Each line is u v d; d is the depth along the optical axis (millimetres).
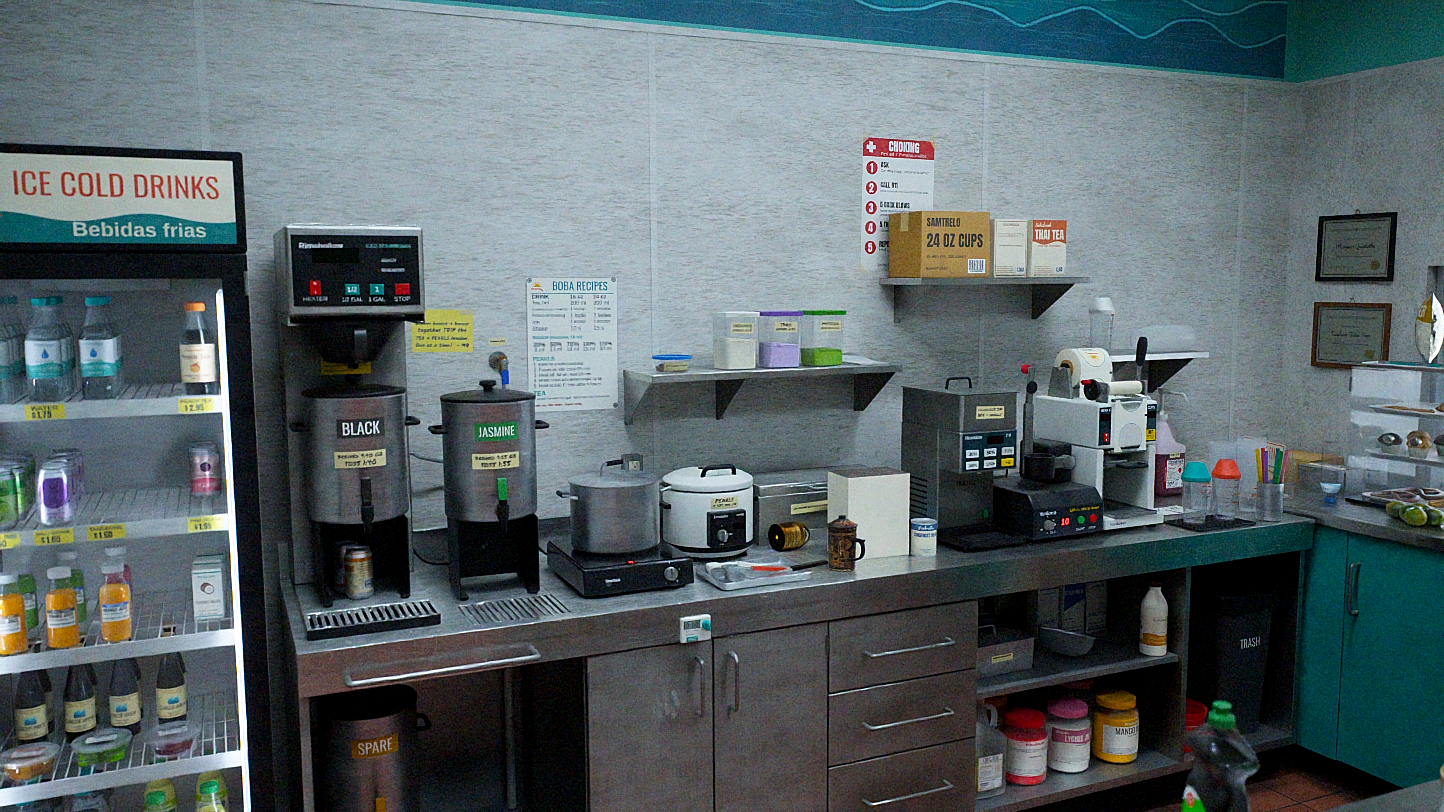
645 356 3462
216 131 2916
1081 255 4121
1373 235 4207
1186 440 4427
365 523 2632
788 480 3485
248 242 2972
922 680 3160
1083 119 4064
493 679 3337
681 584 2955
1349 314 4311
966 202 3892
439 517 3250
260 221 2979
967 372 3964
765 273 3602
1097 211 4132
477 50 3165
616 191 3372
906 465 3577
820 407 3734
